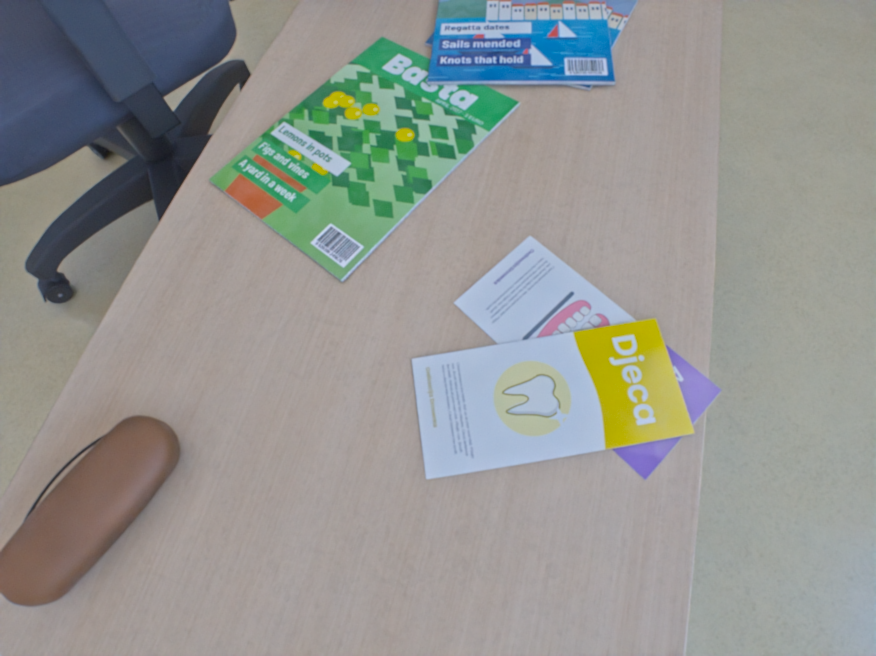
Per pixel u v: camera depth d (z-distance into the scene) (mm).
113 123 621
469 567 334
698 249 424
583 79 512
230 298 440
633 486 348
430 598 328
